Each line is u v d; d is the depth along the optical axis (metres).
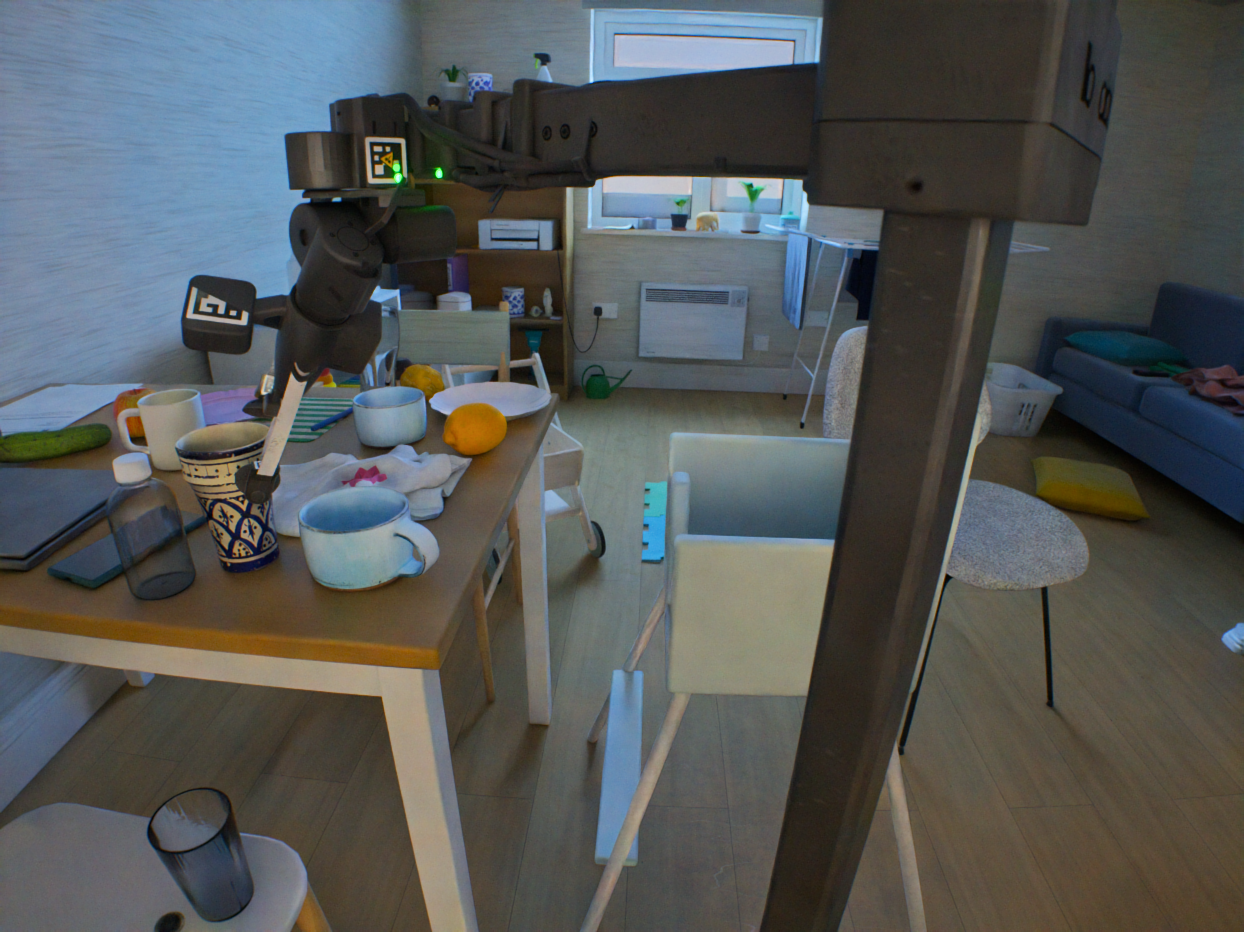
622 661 1.665
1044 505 1.446
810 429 3.356
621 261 3.711
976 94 0.176
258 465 0.561
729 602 0.747
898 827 0.854
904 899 1.072
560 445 2.092
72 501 0.710
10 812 1.103
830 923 0.346
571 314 3.710
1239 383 2.378
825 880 0.326
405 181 0.442
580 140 0.348
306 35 2.175
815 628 0.757
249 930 0.569
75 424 1.021
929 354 0.225
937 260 0.214
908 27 0.182
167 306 1.628
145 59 1.436
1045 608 1.454
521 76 3.354
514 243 3.329
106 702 1.413
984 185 0.182
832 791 0.307
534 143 0.371
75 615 0.552
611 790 0.997
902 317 0.228
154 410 0.818
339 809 1.212
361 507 0.683
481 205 3.585
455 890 0.710
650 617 1.168
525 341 3.871
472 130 0.411
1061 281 3.649
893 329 0.231
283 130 2.107
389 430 0.935
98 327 1.394
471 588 0.649
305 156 0.407
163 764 1.268
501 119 0.387
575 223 3.639
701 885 1.103
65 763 1.235
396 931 0.998
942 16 0.175
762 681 0.788
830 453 1.029
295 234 0.438
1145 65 3.176
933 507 0.241
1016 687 1.583
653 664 1.658
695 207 3.758
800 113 0.264
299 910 0.605
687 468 1.046
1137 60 3.170
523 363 2.216
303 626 0.561
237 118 1.846
